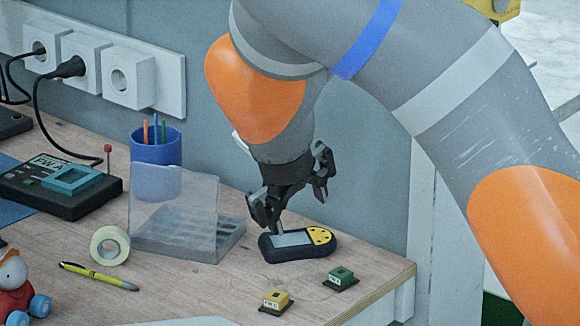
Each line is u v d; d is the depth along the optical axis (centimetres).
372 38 121.1
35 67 222.8
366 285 180.7
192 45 204.8
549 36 250.5
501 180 120.4
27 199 198.1
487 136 121.4
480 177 121.6
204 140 209.0
